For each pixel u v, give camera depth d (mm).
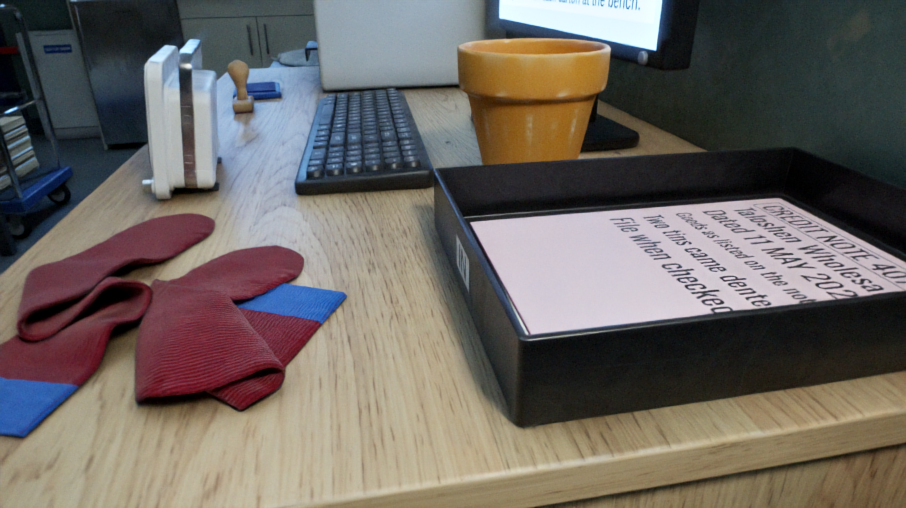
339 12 994
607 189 502
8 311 370
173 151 533
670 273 385
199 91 526
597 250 418
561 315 339
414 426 273
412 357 322
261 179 608
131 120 3424
